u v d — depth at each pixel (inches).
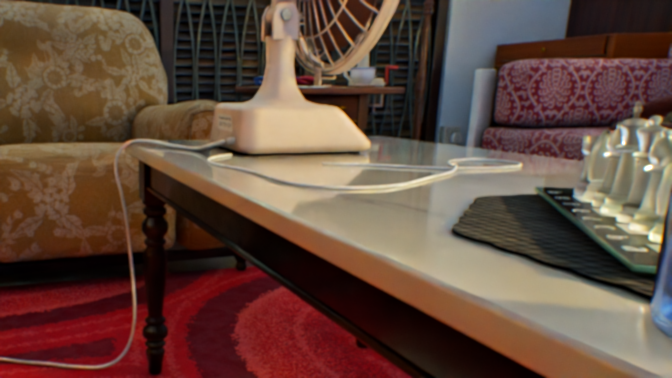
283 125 37.55
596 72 82.32
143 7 105.74
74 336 56.30
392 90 87.32
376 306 18.16
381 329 17.99
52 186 64.83
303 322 60.24
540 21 127.30
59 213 65.53
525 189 26.18
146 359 51.73
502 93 83.52
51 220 65.47
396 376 49.62
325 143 38.40
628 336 10.99
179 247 88.08
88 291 68.38
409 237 17.69
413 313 16.57
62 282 71.40
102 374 49.07
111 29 93.22
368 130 123.52
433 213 21.08
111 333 57.00
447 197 24.14
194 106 70.07
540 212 20.90
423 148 43.02
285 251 23.72
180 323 59.49
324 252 18.37
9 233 64.68
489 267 14.89
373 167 32.86
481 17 123.33
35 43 88.57
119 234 68.39
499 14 124.33
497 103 84.54
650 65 84.86
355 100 89.77
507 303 12.45
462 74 124.64
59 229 66.03
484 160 35.86
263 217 22.50
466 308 12.96
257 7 113.30
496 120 85.03
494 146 83.99
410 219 20.08
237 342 55.31
